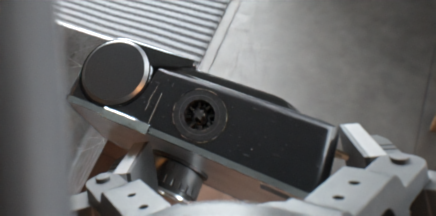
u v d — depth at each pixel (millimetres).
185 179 191
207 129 170
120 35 1718
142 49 196
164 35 1657
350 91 1349
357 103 1323
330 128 160
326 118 1322
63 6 1906
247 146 163
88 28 1788
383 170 126
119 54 196
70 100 191
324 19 1517
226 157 163
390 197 109
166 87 183
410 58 1359
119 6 1814
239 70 1492
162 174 192
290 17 1559
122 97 184
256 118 168
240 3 1655
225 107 173
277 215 63
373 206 102
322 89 1376
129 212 114
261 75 1459
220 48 1564
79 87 194
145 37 1677
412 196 117
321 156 156
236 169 159
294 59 1460
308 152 157
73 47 343
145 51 195
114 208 119
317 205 98
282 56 1478
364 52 1409
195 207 66
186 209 66
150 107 180
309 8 1559
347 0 1536
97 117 199
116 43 200
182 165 195
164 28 1677
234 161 161
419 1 1461
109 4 1836
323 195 107
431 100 1274
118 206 118
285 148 160
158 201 117
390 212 110
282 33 1530
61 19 1862
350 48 1430
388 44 1404
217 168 174
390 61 1370
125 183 146
